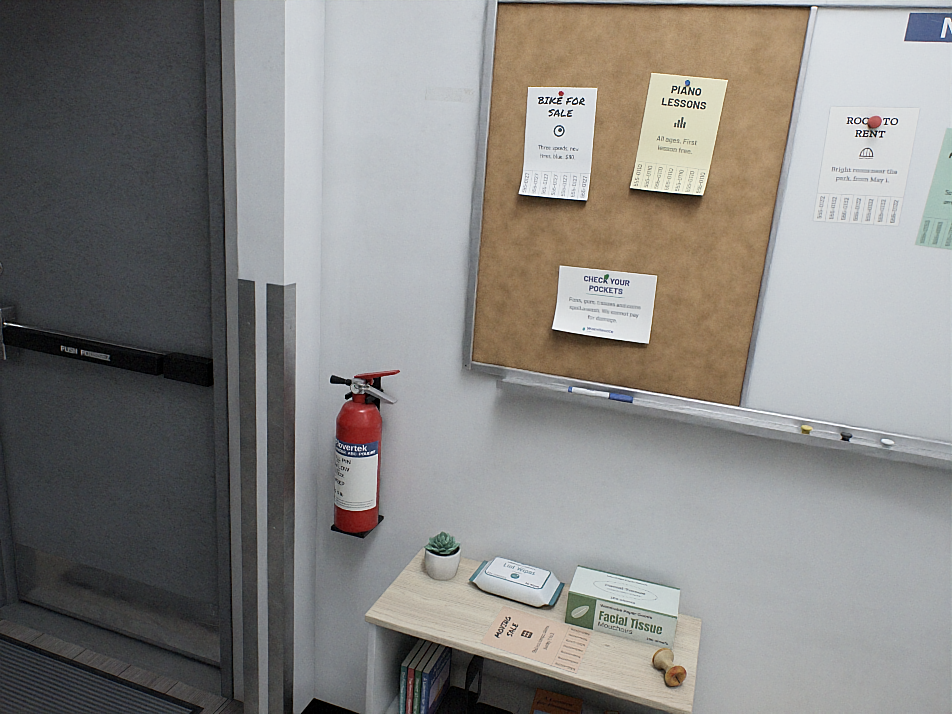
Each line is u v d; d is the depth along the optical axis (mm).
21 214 2141
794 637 1573
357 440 1694
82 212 2063
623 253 1494
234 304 1862
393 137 1617
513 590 1626
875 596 1497
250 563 1842
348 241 1713
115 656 2325
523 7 1449
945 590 1449
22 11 1973
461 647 1493
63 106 2000
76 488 2329
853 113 1302
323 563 1958
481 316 1629
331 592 1972
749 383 1465
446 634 1513
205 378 1989
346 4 1583
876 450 1362
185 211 1946
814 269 1382
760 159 1370
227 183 1786
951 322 1327
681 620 1619
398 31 1558
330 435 1856
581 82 1445
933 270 1318
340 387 1813
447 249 1635
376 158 1641
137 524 2275
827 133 1323
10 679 2191
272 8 1480
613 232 1491
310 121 1618
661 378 1527
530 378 1616
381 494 1845
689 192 1404
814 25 1289
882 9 1254
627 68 1411
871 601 1502
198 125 1872
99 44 1915
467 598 1639
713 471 1549
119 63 1908
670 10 1363
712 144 1390
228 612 2106
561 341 1581
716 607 1617
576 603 1559
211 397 2061
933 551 1440
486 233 1581
